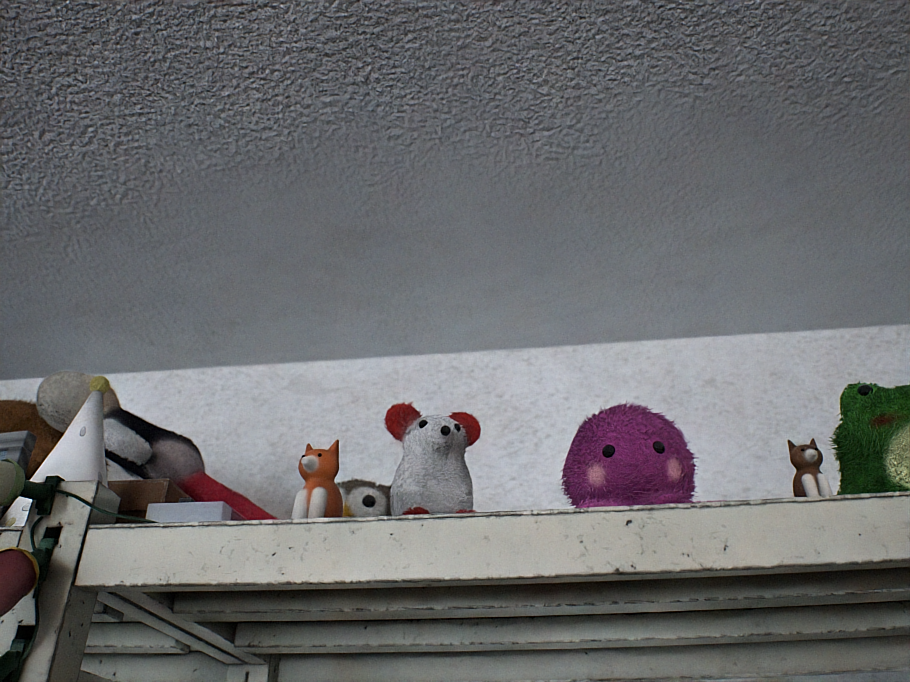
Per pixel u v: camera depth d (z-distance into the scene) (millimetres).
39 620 435
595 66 752
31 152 849
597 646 650
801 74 755
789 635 619
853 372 1102
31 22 707
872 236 964
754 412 1088
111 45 731
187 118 810
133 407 1231
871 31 711
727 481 1037
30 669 423
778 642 740
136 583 446
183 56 743
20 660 423
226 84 772
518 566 423
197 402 1220
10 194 907
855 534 408
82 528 469
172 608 561
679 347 1164
